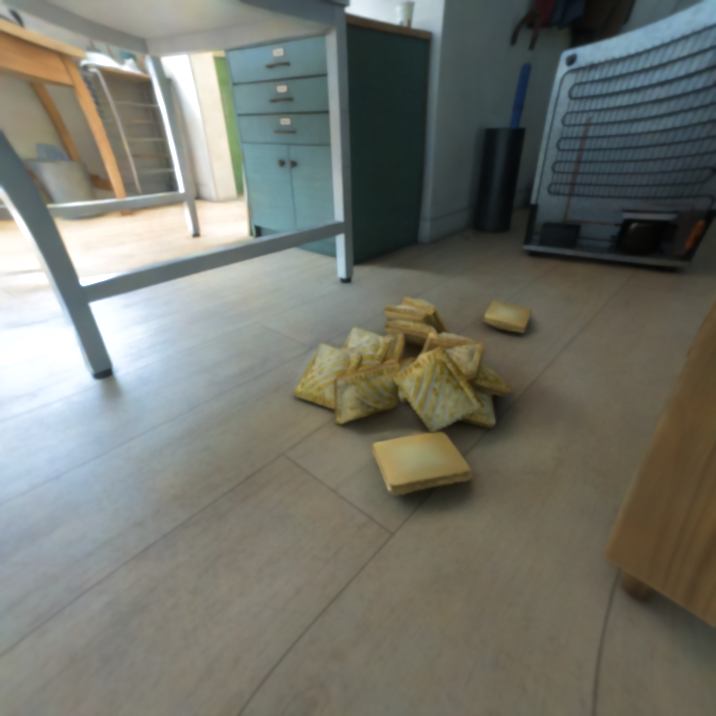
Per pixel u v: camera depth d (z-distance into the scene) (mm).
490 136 1892
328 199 1607
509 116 2142
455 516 605
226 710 424
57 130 2708
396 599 503
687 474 388
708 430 364
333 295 1380
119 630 488
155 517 614
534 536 575
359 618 485
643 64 1322
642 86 1311
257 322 1202
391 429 774
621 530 454
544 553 552
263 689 433
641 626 487
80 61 2643
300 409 833
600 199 1492
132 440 764
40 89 2620
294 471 687
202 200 3061
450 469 625
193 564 548
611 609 497
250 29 1318
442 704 421
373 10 1699
